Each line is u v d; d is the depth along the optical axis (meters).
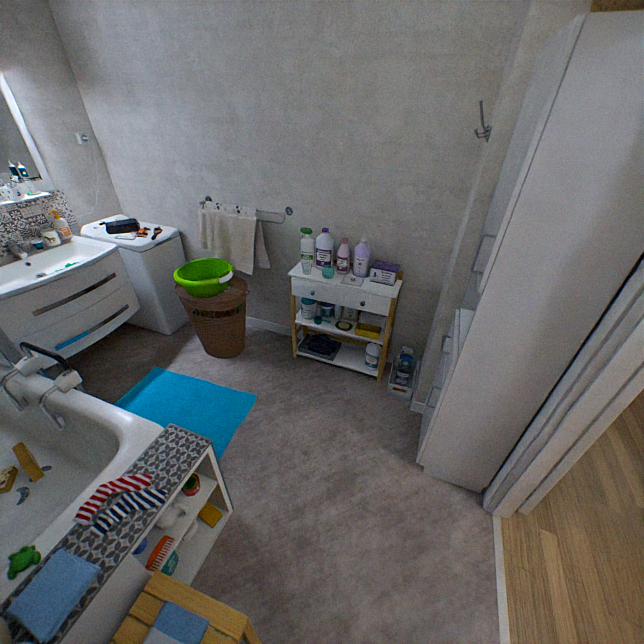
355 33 1.420
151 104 1.974
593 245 0.852
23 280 1.899
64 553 0.861
